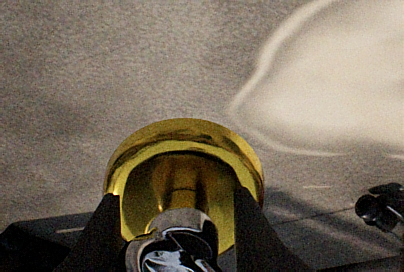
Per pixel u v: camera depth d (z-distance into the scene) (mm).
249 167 193
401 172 313
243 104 286
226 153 190
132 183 189
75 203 341
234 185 192
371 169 313
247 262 162
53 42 266
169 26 258
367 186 322
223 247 199
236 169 191
